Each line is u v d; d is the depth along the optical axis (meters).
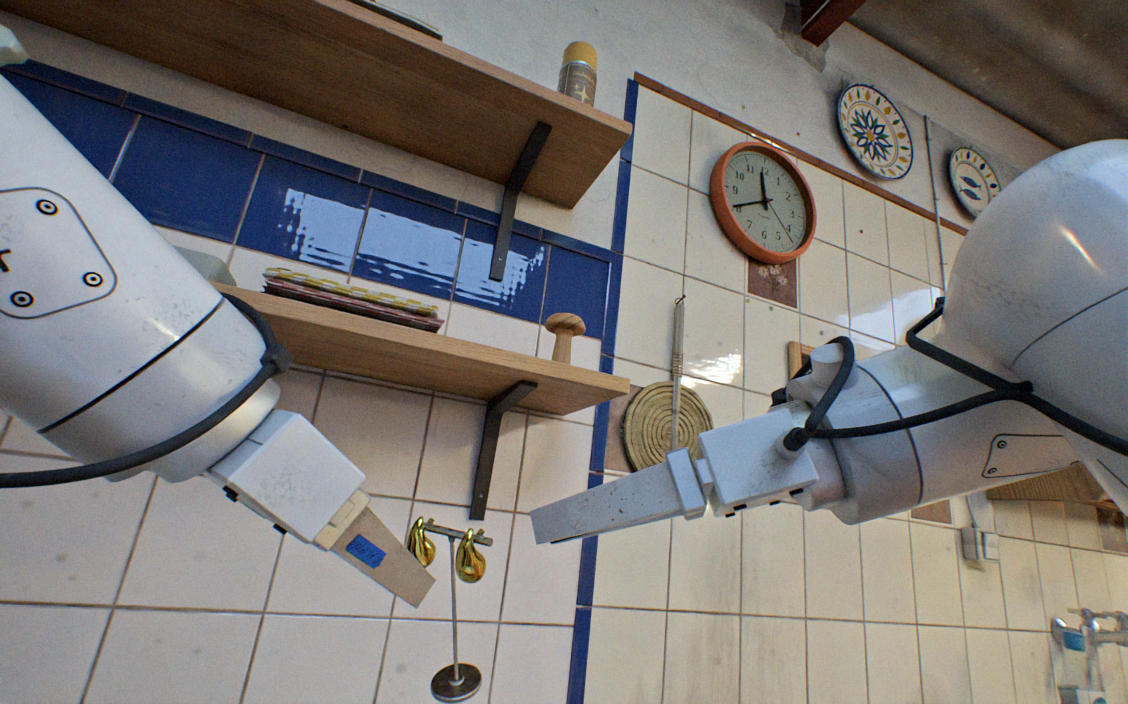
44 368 0.153
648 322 0.939
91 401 0.170
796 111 1.254
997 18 1.376
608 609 0.789
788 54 1.293
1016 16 1.368
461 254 0.824
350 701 0.633
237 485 0.180
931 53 1.498
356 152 0.793
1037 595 1.203
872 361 0.245
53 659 0.540
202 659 0.587
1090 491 1.041
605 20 1.067
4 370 0.151
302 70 0.686
